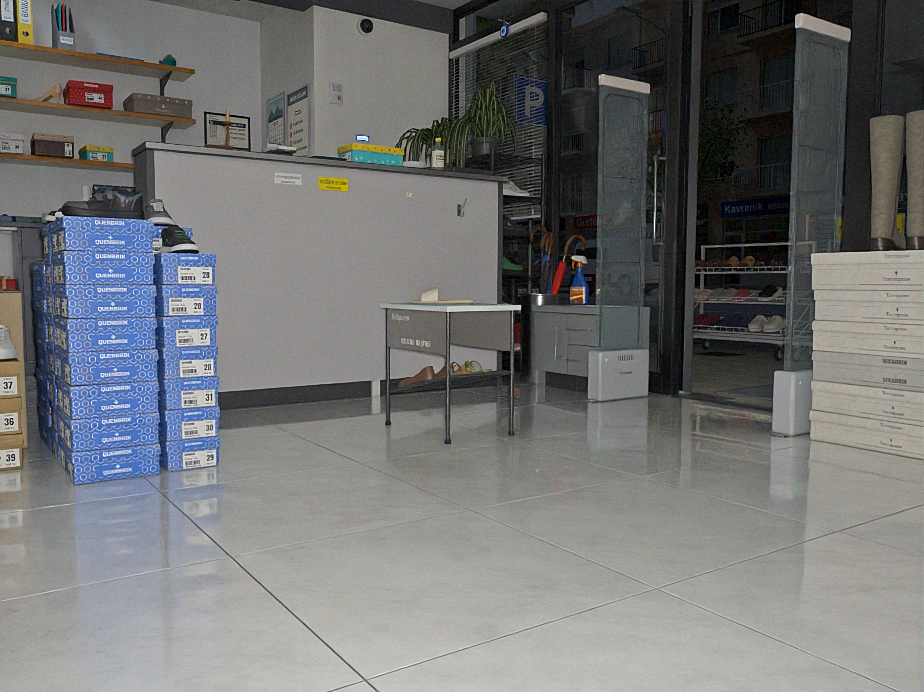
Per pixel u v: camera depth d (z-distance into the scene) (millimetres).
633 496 2068
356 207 3690
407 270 3869
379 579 1484
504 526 1809
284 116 5296
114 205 2209
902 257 2530
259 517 1872
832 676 1124
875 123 2602
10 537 1720
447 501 2013
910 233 2542
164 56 5277
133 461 2239
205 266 2327
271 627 1277
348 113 5033
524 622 1299
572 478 2255
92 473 2180
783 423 2886
